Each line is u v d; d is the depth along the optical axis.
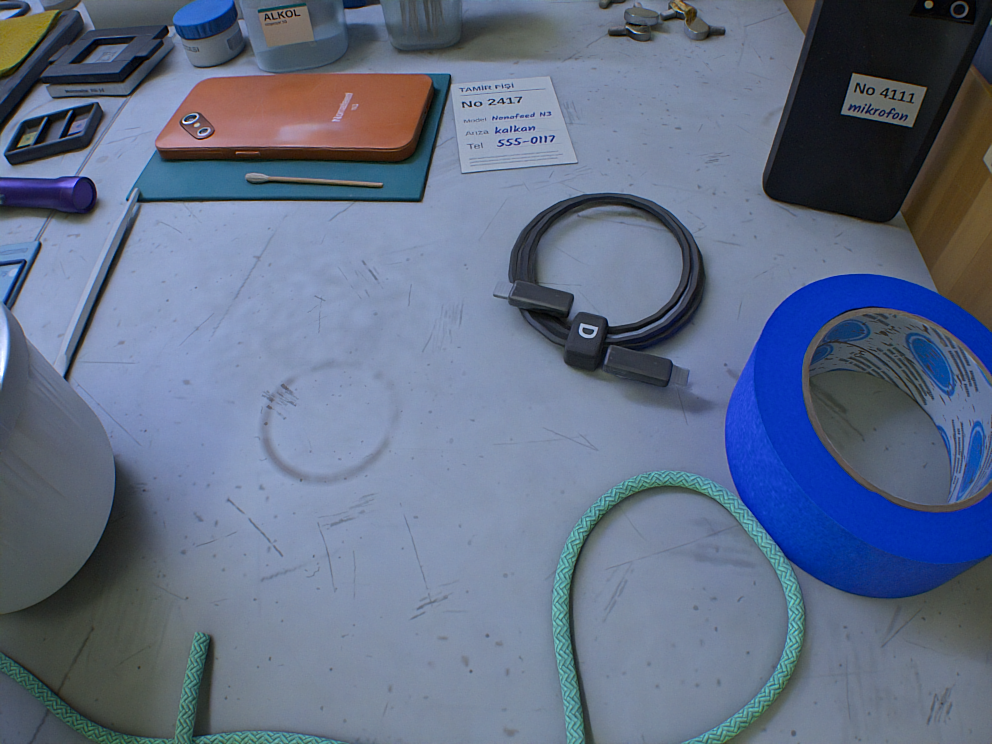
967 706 0.177
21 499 0.165
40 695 0.183
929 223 0.283
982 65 0.240
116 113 0.385
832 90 0.256
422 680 0.195
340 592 0.211
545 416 0.248
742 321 0.271
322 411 0.252
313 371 0.263
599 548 0.218
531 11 0.432
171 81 0.401
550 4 0.438
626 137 0.345
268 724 0.186
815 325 0.222
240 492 0.233
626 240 0.300
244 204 0.323
